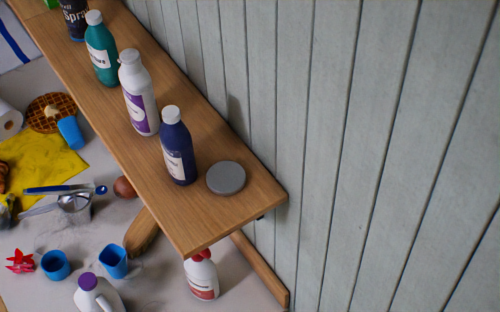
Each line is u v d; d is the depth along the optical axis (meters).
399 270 1.036
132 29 1.615
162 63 1.538
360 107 0.897
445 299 0.949
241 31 1.123
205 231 1.252
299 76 1.014
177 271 1.780
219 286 1.749
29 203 1.929
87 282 1.521
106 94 1.481
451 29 0.660
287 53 1.011
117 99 1.471
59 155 2.038
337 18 0.838
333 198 1.130
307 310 1.586
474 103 0.685
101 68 1.444
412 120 0.802
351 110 0.923
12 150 2.056
